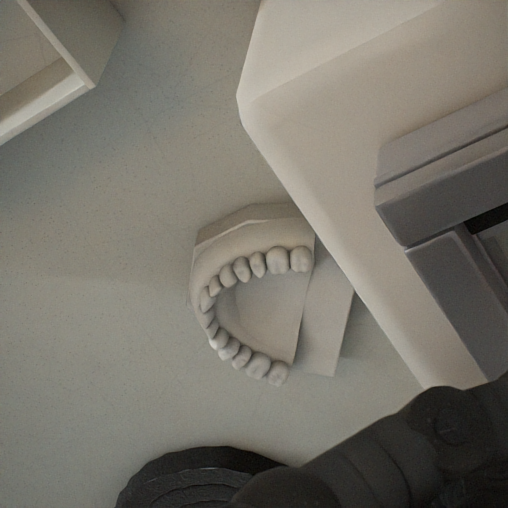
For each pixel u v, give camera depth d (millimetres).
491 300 324
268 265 464
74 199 493
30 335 533
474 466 234
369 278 366
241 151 473
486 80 327
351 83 332
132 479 568
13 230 504
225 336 485
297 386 533
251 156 474
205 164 478
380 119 337
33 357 540
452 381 383
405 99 333
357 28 333
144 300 517
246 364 493
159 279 510
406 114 335
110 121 472
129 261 507
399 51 327
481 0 318
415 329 373
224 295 483
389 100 333
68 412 555
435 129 326
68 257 509
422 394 237
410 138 330
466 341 332
